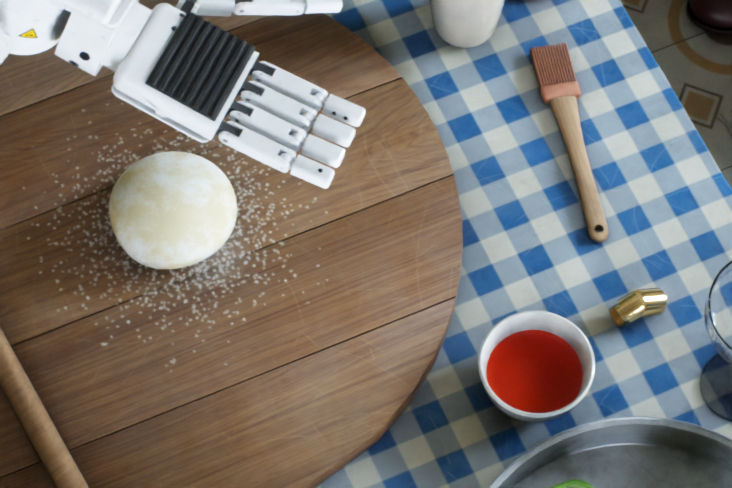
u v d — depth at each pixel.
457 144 1.995
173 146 1.965
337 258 1.916
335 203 1.941
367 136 1.972
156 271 1.908
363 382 1.862
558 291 1.928
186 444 1.834
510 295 1.926
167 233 1.870
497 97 2.018
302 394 1.857
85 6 1.496
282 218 1.933
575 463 1.851
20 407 1.825
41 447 1.809
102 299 1.895
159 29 1.557
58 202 1.938
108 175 1.951
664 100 2.020
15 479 1.817
